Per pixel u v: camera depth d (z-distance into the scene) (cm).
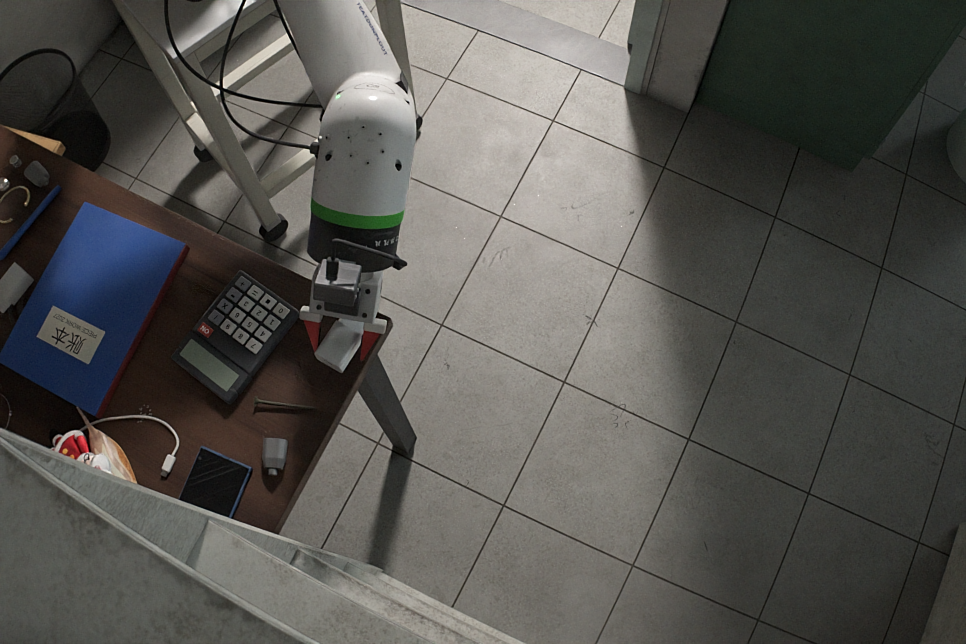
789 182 196.5
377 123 81.2
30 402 101.5
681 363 180.2
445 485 171.3
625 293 186.4
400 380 179.7
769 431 174.1
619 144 200.7
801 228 191.9
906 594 159.5
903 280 186.6
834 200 194.6
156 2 129.1
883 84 165.5
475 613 161.4
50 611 29.5
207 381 100.6
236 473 97.2
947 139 200.3
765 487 169.6
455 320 184.6
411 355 181.8
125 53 215.1
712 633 158.6
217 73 211.1
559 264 189.2
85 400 99.9
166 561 30.4
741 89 192.1
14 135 117.4
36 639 29.1
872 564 162.4
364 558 165.7
